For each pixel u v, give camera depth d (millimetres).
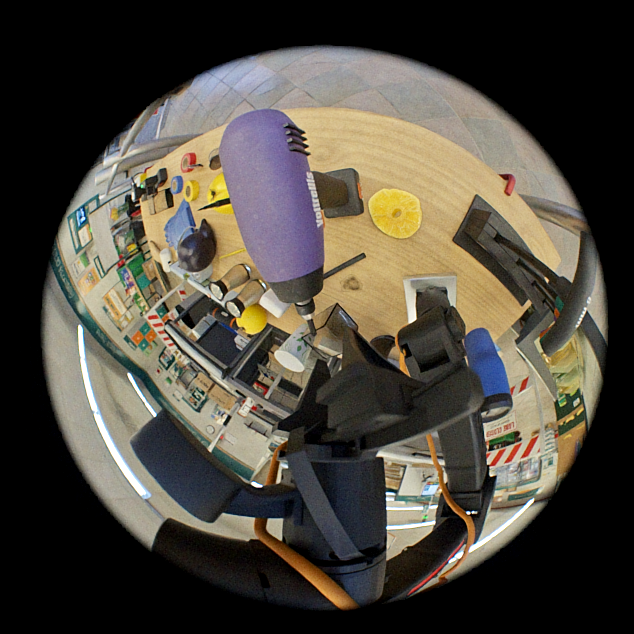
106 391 1108
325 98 246
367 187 172
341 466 55
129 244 1821
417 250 209
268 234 75
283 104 290
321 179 96
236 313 332
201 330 2075
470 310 225
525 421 1192
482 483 68
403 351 173
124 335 2564
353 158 144
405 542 1109
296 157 54
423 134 77
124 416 1278
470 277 191
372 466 57
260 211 66
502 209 91
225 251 355
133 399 2235
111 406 1018
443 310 152
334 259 278
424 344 150
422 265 221
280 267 91
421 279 222
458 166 90
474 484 72
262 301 349
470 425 104
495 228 91
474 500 59
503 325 200
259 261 90
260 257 87
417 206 159
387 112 257
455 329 131
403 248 217
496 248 105
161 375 4038
